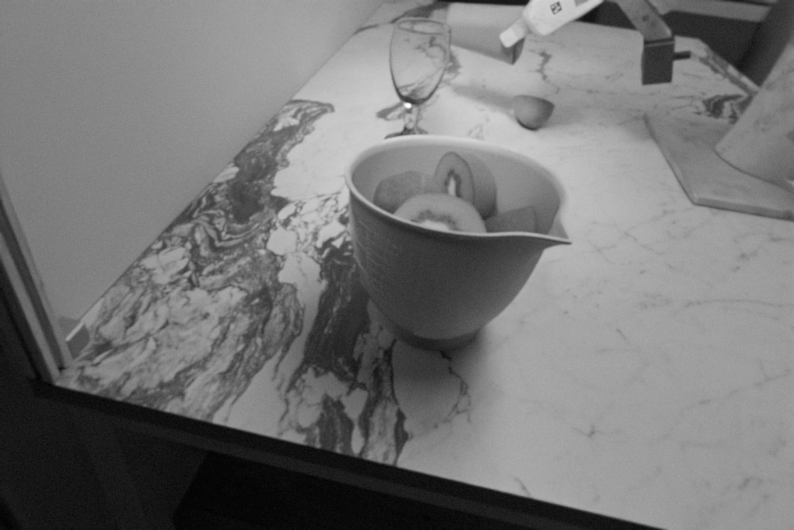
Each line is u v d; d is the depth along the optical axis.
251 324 0.379
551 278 0.459
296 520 0.995
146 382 0.329
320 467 0.335
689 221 0.565
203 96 0.481
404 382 0.350
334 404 0.330
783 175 0.625
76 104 0.323
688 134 0.743
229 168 0.559
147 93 0.394
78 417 0.359
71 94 0.317
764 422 0.352
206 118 0.496
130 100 0.375
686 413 0.352
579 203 0.574
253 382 0.338
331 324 0.387
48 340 0.316
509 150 0.383
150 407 0.315
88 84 0.330
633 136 0.750
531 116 0.710
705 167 0.655
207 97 0.489
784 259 0.521
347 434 0.314
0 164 0.277
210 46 0.476
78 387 0.321
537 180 0.367
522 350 0.385
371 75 0.851
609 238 0.522
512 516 0.325
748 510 0.299
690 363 0.391
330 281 0.426
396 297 0.329
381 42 1.016
